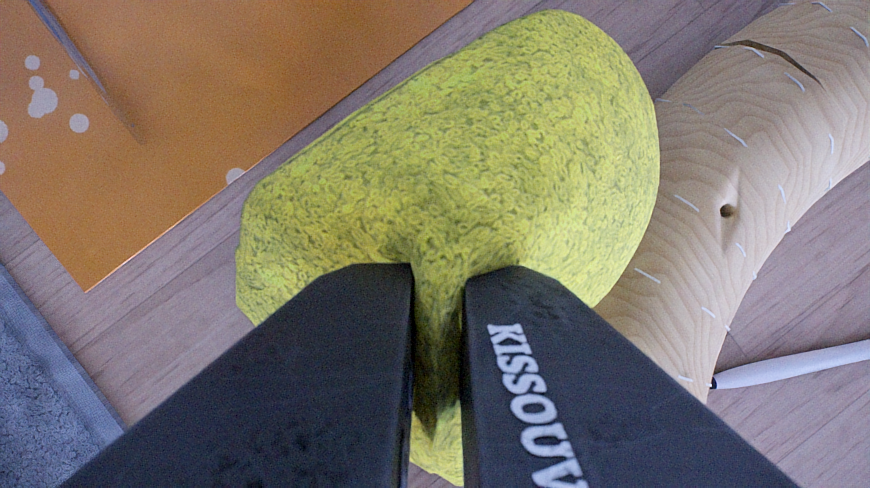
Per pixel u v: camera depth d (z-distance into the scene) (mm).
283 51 212
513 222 90
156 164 211
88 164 209
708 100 173
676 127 175
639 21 221
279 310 80
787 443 232
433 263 84
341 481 52
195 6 209
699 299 165
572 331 76
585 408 61
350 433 57
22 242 210
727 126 167
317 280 88
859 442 234
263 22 211
